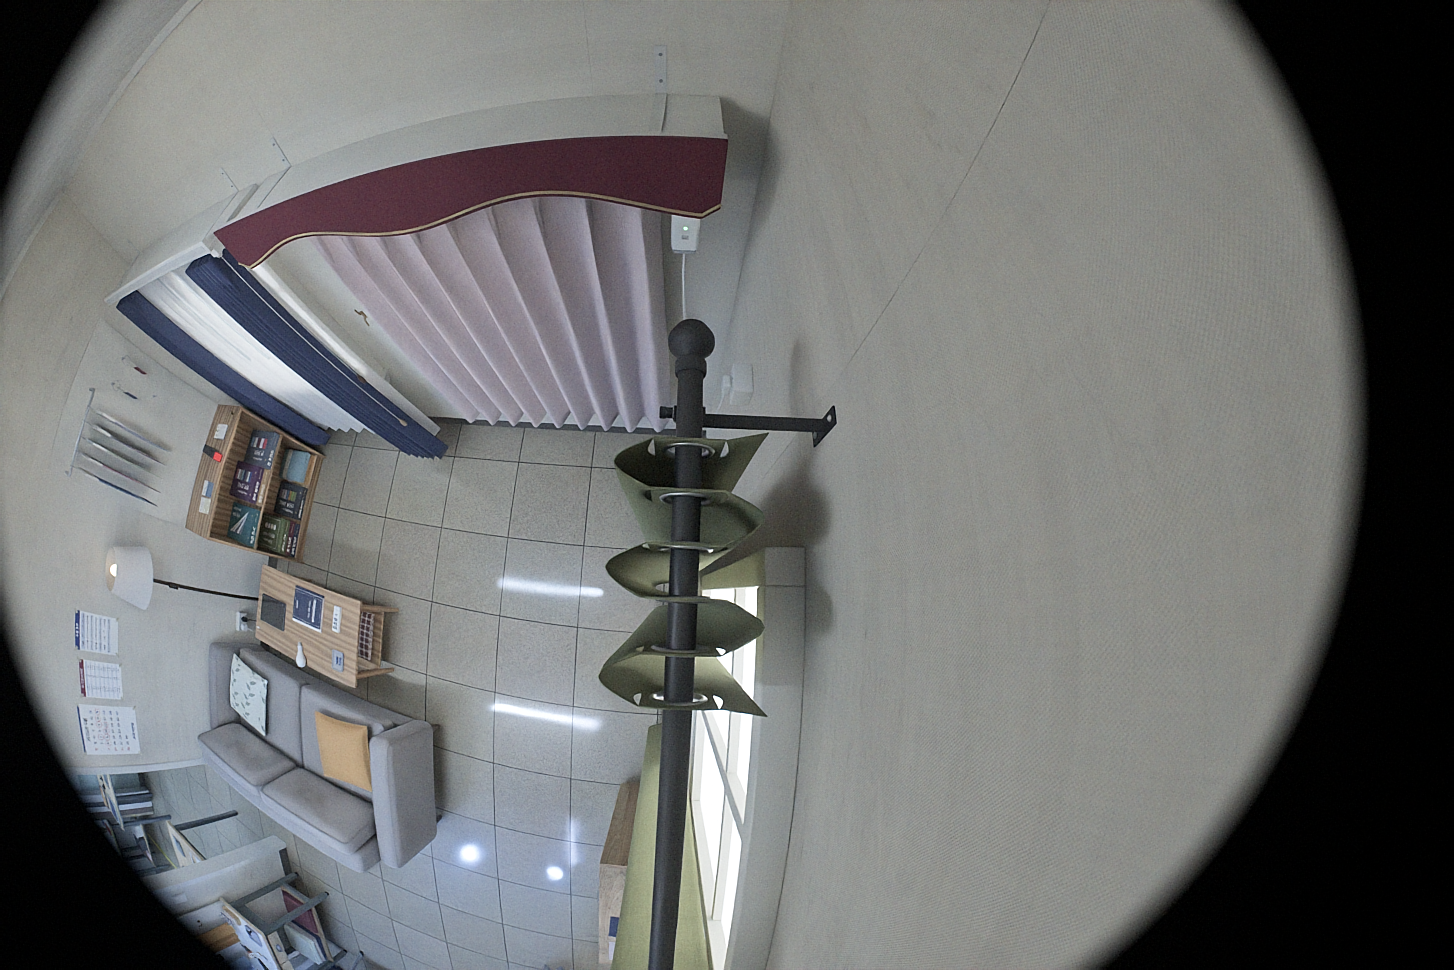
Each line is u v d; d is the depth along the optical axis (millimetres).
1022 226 148
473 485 2271
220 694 1093
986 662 155
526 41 565
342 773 1089
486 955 909
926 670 208
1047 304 138
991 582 168
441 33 513
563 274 984
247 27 307
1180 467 66
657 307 1096
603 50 598
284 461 2101
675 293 1291
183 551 1184
